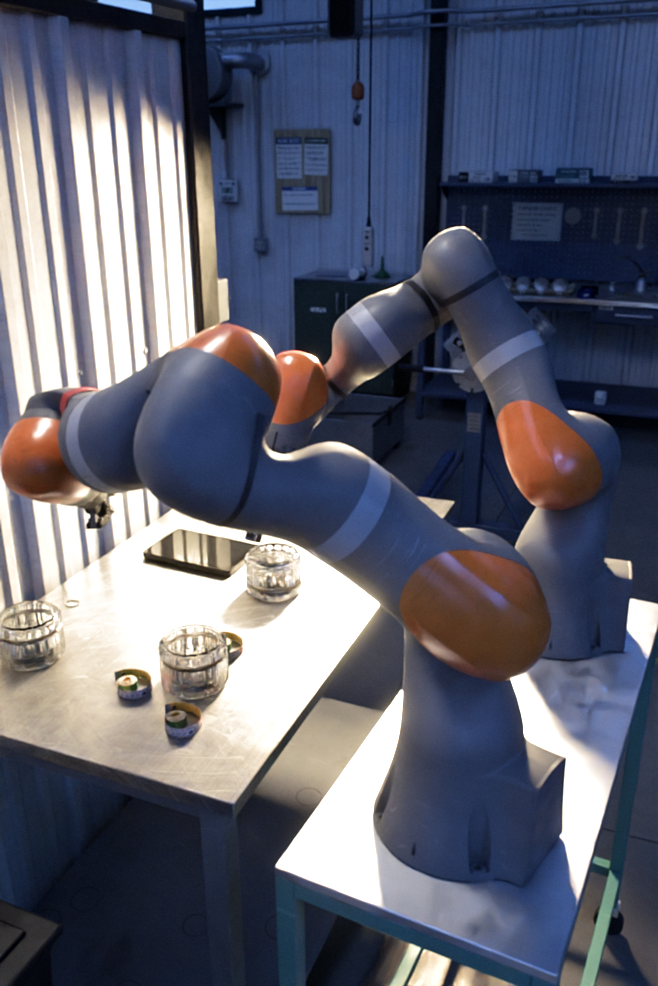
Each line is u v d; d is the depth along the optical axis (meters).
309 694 1.588
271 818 2.314
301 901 1.227
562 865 1.195
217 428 0.921
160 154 2.167
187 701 1.572
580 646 1.664
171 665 1.561
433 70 5.996
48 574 1.968
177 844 2.232
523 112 5.974
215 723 1.511
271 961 1.909
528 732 1.464
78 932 1.985
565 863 1.198
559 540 1.651
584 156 5.917
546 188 6.033
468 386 3.840
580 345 6.354
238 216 7.050
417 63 6.130
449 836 1.166
